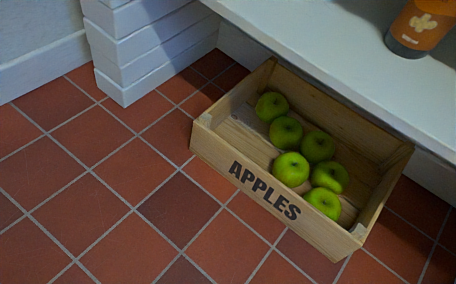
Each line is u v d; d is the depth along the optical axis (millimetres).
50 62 932
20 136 866
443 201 987
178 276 746
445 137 465
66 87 974
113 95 957
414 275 848
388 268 847
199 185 878
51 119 908
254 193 857
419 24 502
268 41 533
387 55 545
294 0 587
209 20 1037
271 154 960
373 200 867
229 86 1092
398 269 848
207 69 1117
